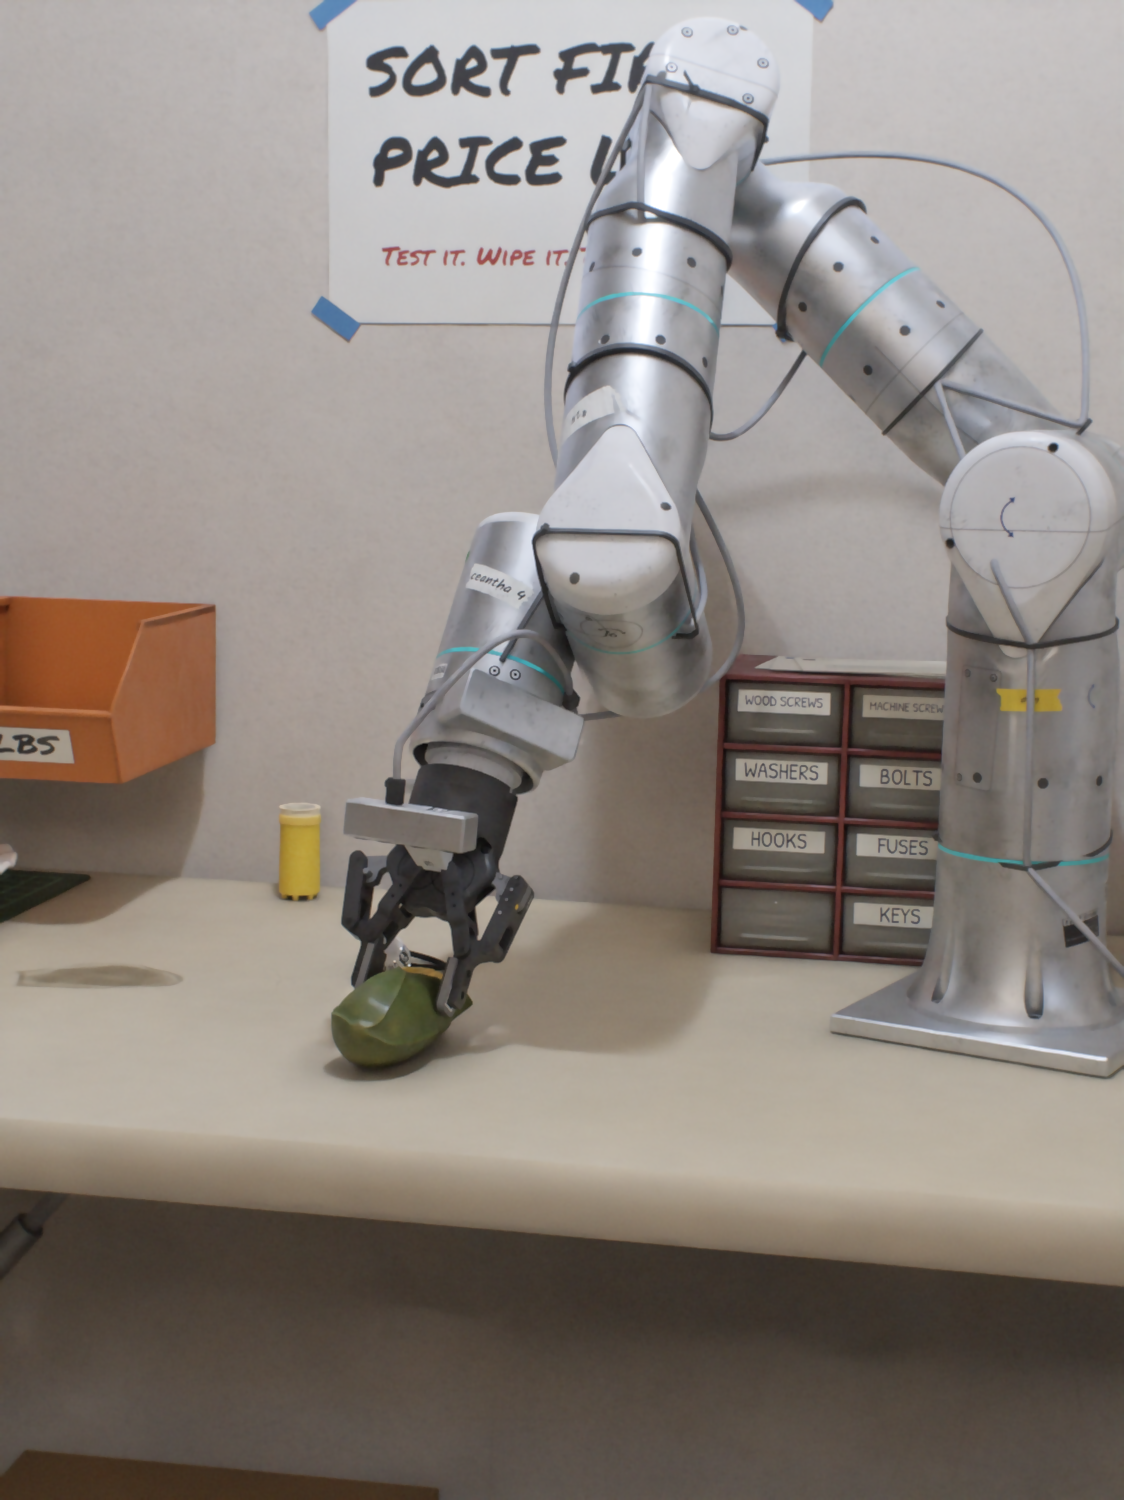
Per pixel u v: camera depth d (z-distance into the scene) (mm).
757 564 2113
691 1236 1402
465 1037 1693
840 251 1763
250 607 2205
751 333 2084
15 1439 2375
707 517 1740
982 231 2036
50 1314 2349
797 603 2111
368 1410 2301
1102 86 2002
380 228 2130
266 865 2239
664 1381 2241
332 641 2195
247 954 1929
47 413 2214
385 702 2195
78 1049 1639
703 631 1700
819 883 1959
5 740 1956
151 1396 2341
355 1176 1436
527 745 1663
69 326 2198
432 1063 1625
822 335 1776
